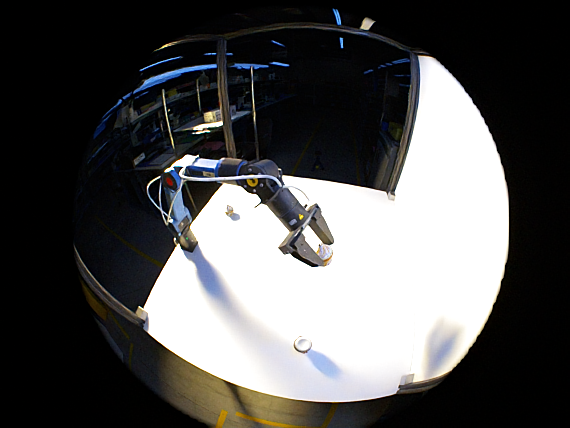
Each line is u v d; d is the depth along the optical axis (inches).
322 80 265.90
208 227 30.86
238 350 16.94
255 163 13.31
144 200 79.68
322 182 40.46
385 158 59.46
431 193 20.51
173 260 25.54
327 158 127.38
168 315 18.85
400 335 17.07
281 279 24.12
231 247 27.85
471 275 9.57
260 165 13.02
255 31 17.06
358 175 111.25
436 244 18.00
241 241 28.73
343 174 111.37
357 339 17.73
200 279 23.57
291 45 164.34
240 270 24.99
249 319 19.97
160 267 62.63
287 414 27.43
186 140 68.74
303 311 20.86
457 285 11.63
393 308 20.07
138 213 87.87
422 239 22.11
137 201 88.55
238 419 23.48
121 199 101.78
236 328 18.99
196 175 15.08
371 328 18.53
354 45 185.00
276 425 23.07
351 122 218.83
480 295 6.91
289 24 15.32
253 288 23.08
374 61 211.31
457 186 13.87
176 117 61.34
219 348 16.83
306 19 61.50
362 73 230.60
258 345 17.61
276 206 13.84
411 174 27.77
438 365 7.84
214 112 39.59
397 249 27.09
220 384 33.94
